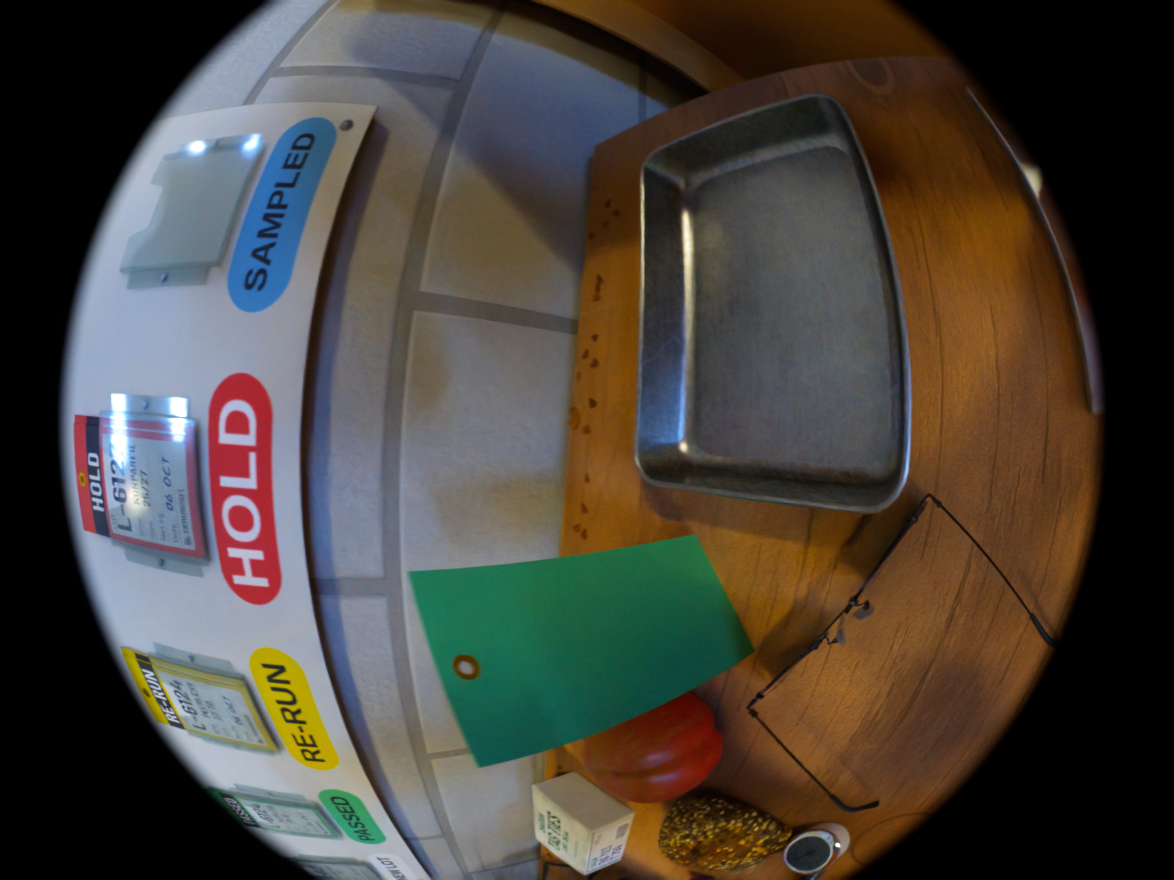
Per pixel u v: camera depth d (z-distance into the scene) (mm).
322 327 252
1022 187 63
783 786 157
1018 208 71
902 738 107
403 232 279
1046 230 56
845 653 159
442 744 312
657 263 247
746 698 200
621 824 237
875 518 160
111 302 106
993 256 98
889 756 108
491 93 299
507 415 343
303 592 233
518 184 329
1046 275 66
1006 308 97
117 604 101
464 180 301
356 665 270
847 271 171
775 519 206
